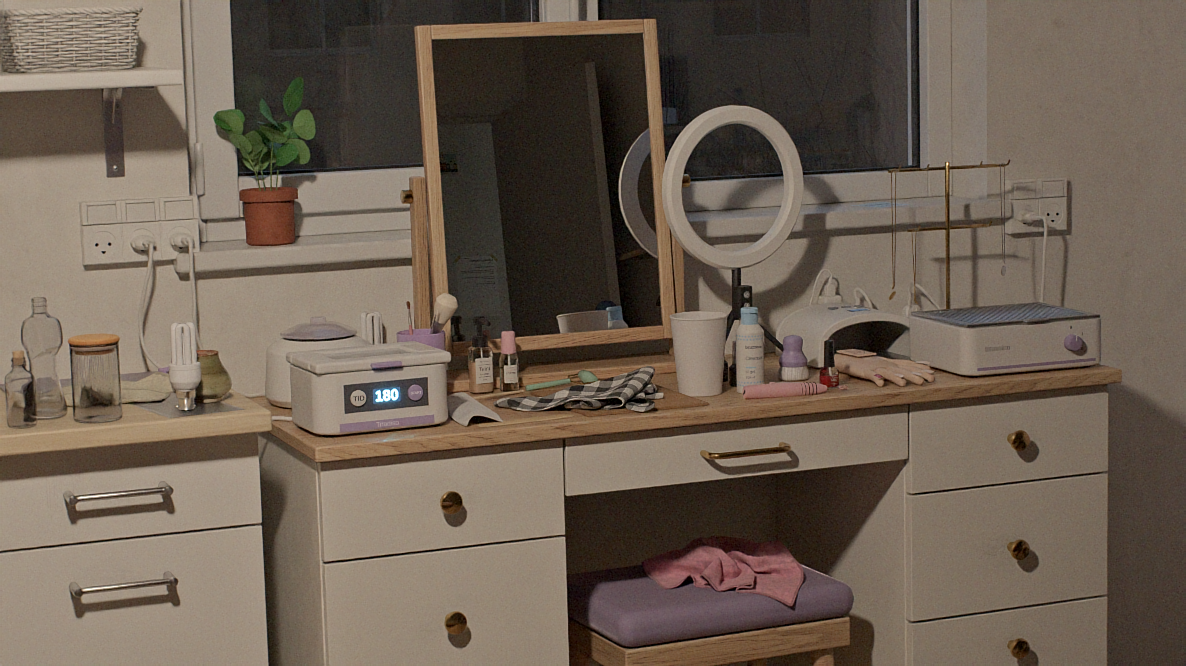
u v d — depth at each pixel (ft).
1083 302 13.765
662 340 12.762
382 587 10.717
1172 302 14.006
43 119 11.369
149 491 10.341
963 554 11.882
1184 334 14.066
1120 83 13.685
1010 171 13.471
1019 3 13.364
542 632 11.047
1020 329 11.889
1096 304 13.802
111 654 10.491
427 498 10.749
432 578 10.804
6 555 10.262
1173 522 14.198
